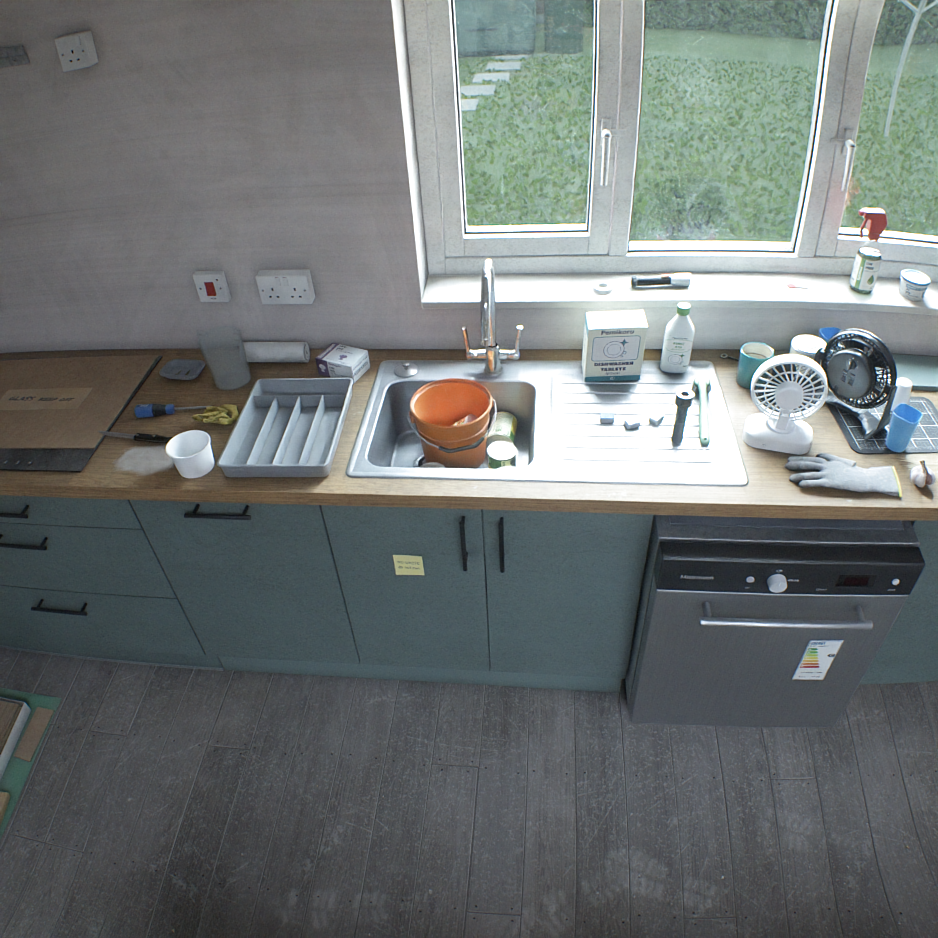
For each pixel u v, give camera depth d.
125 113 1.720
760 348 1.842
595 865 1.849
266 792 2.058
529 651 2.052
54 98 1.695
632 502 1.574
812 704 1.892
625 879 1.813
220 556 1.912
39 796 2.048
